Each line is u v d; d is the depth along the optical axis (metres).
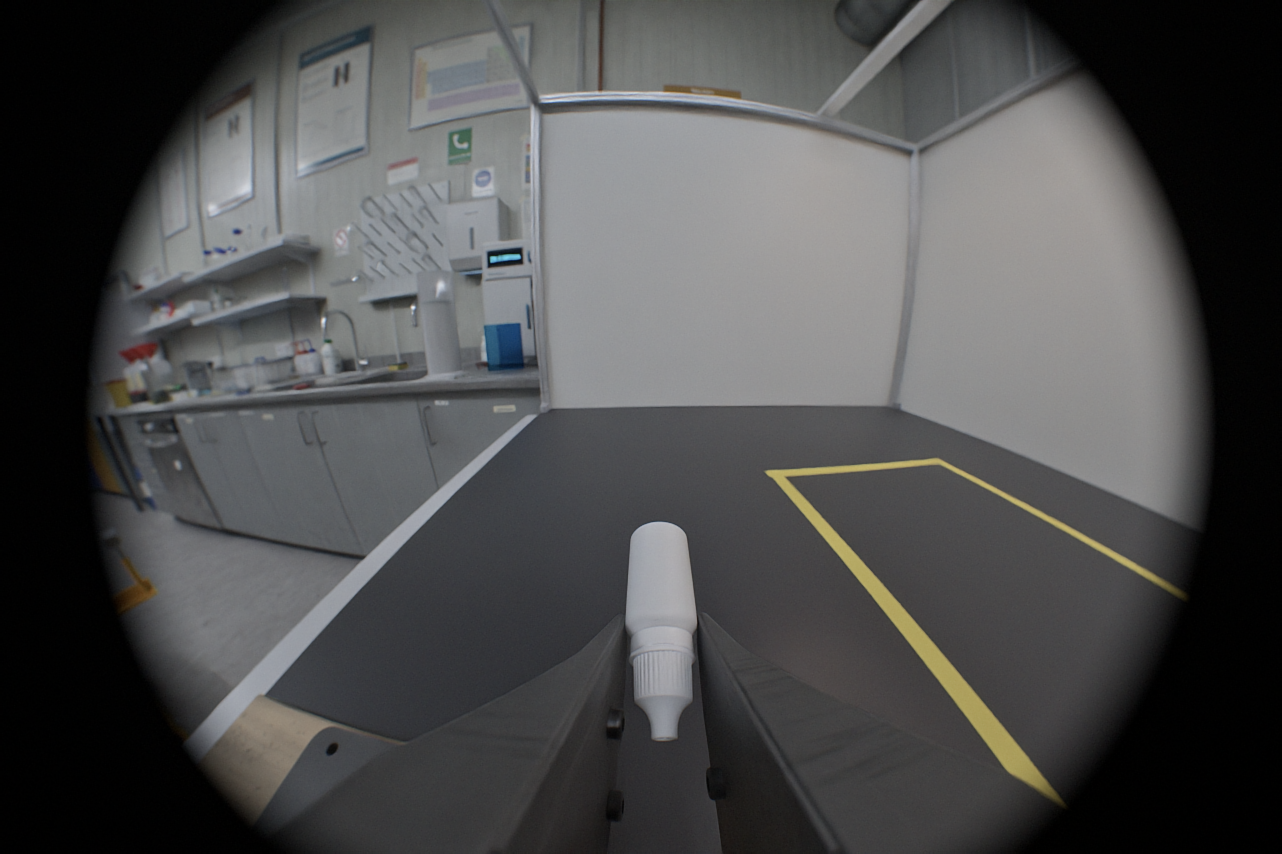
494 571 0.228
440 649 0.155
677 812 0.087
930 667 0.131
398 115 1.056
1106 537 0.185
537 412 0.898
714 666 0.053
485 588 0.210
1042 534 0.217
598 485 0.378
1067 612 0.131
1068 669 0.098
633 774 0.102
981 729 0.090
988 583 0.179
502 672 0.147
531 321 1.128
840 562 0.233
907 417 0.681
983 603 0.163
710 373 0.749
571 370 0.729
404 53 0.933
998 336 0.459
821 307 0.705
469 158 1.181
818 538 0.267
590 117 0.539
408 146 1.123
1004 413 0.458
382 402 0.861
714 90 1.123
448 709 0.121
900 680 0.129
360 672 0.127
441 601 0.191
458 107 1.080
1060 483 0.307
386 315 1.408
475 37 0.949
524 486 0.371
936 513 0.284
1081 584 0.148
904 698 0.119
